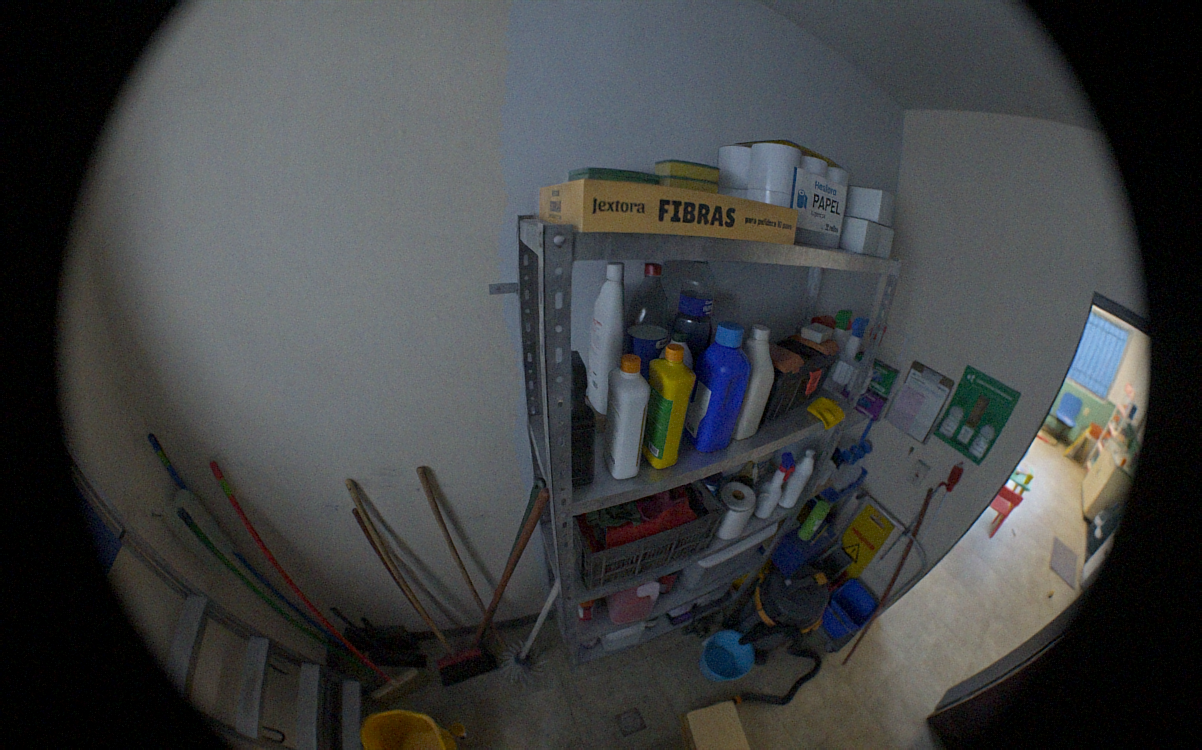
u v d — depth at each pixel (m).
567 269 0.404
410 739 0.692
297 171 0.442
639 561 0.818
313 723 0.432
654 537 0.786
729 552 1.053
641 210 0.392
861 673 0.971
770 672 1.125
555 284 0.407
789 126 0.772
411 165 0.535
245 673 0.356
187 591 0.362
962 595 1.136
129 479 0.295
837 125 0.824
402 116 0.486
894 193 1.068
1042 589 0.768
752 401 0.723
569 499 0.579
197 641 0.254
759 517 1.064
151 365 0.387
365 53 0.397
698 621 1.462
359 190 0.513
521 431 0.882
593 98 0.596
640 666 1.239
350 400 0.672
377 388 0.688
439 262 0.636
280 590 0.799
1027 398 0.620
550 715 0.981
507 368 0.792
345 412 0.677
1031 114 0.385
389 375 0.688
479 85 0.512
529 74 0.533
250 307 0.494
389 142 0.498
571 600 0.778
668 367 0.613
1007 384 0.704
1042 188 0.460
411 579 0.996
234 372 0.519
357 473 0.750
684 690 1.103
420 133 0.514
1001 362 0.729
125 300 0.301
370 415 0.706
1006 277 0.680
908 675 0.843
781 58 0.668
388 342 0.659
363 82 0.423
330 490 0.736
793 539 1.147
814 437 1.146
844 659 1.081
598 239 0.405
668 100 0.645
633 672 1.209
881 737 0.592
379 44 0.399
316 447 0.676
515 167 0.611
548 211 0.544
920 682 0.770
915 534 0.916
